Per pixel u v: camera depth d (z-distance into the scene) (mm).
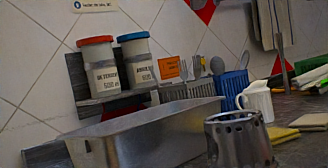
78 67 974
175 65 1205
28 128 885
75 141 606
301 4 1767
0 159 842
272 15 1465
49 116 919
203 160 672
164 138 634
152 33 1156
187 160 678
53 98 929
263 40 1413
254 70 1491
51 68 932
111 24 1059
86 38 904
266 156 541
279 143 683
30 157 860
